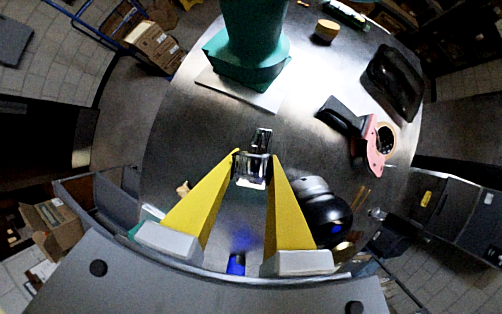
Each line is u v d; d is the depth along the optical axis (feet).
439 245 1.659
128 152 3.912
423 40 2.241
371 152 0.780
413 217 2.202
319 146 0.978
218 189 0.251
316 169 0.993
